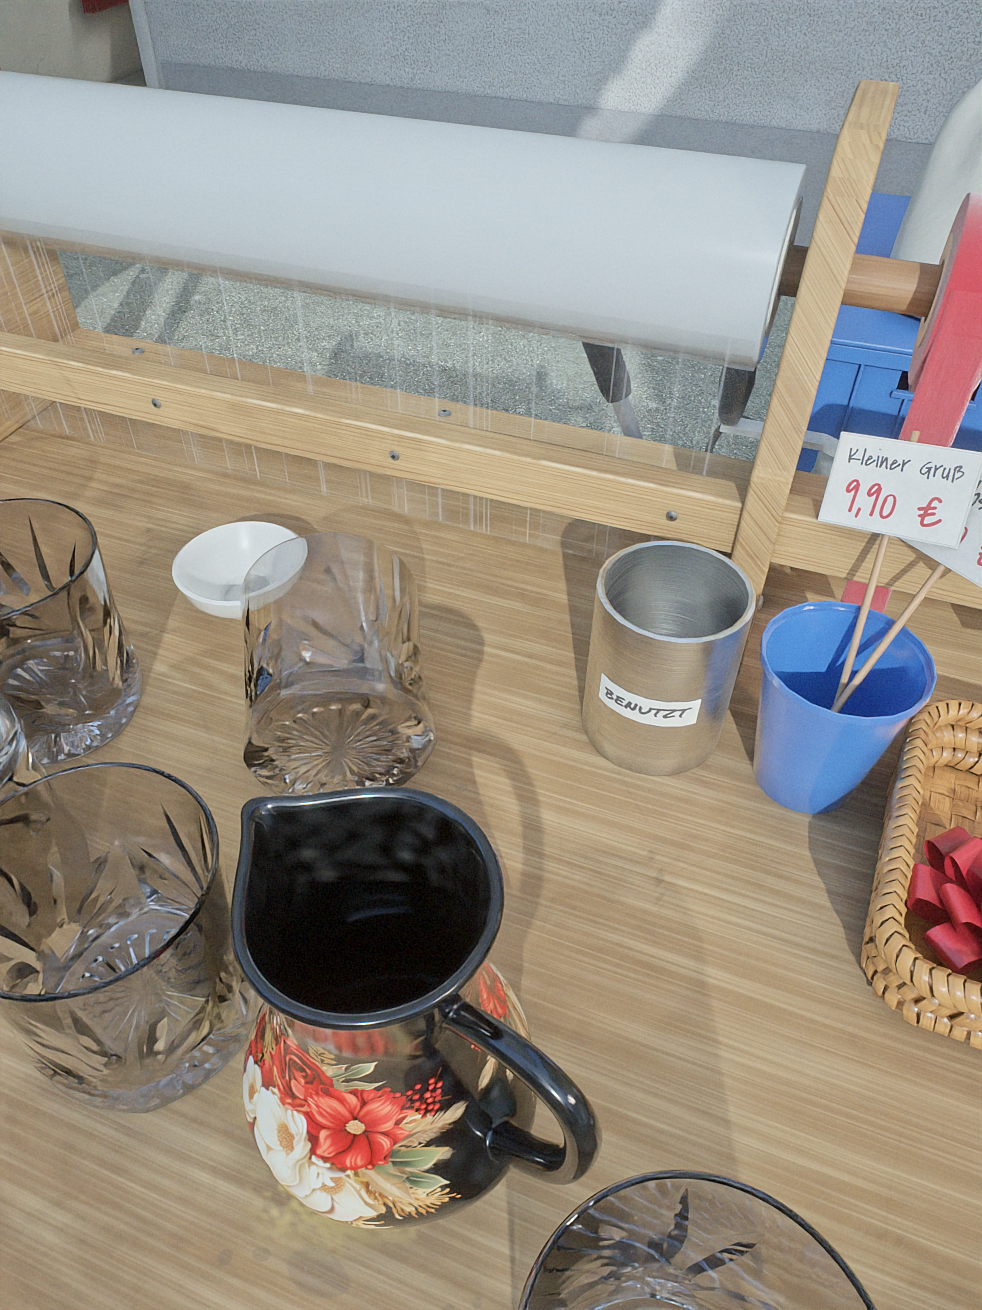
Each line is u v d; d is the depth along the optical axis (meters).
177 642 0.531
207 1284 0.313
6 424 0.678
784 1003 0.381
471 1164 0.284
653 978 0.389
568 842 0.436
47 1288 0.312
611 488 0.465
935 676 0.399
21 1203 0.330
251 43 3.008
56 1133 0.347
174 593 0.560
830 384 1.340
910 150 2.545
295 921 0.279
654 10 2.557
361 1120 0.271
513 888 0.419
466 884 0.262
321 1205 0.288
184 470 0.652
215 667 0.517
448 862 0.269
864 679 0.444
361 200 0.450
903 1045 0.369
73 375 0.550
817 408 1.369
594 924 0.406
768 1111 0.352
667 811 0.448
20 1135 0.346
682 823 0.443
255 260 0.492
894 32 2.401
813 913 0.410
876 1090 0.357
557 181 0.423
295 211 0.463
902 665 0.424
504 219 0.431
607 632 0.421
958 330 0.391
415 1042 0.249
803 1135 0.346
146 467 0.655
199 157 0.471
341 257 0.470
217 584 0.550
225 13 2.977
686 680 0.415
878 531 0.419
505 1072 0.295
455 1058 0.274
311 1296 0.311
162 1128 0.348
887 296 0.419
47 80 0.511
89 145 0.489
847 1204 0.330
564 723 0.487
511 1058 0.237
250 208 0.470
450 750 0.475
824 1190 0.333
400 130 0.451
